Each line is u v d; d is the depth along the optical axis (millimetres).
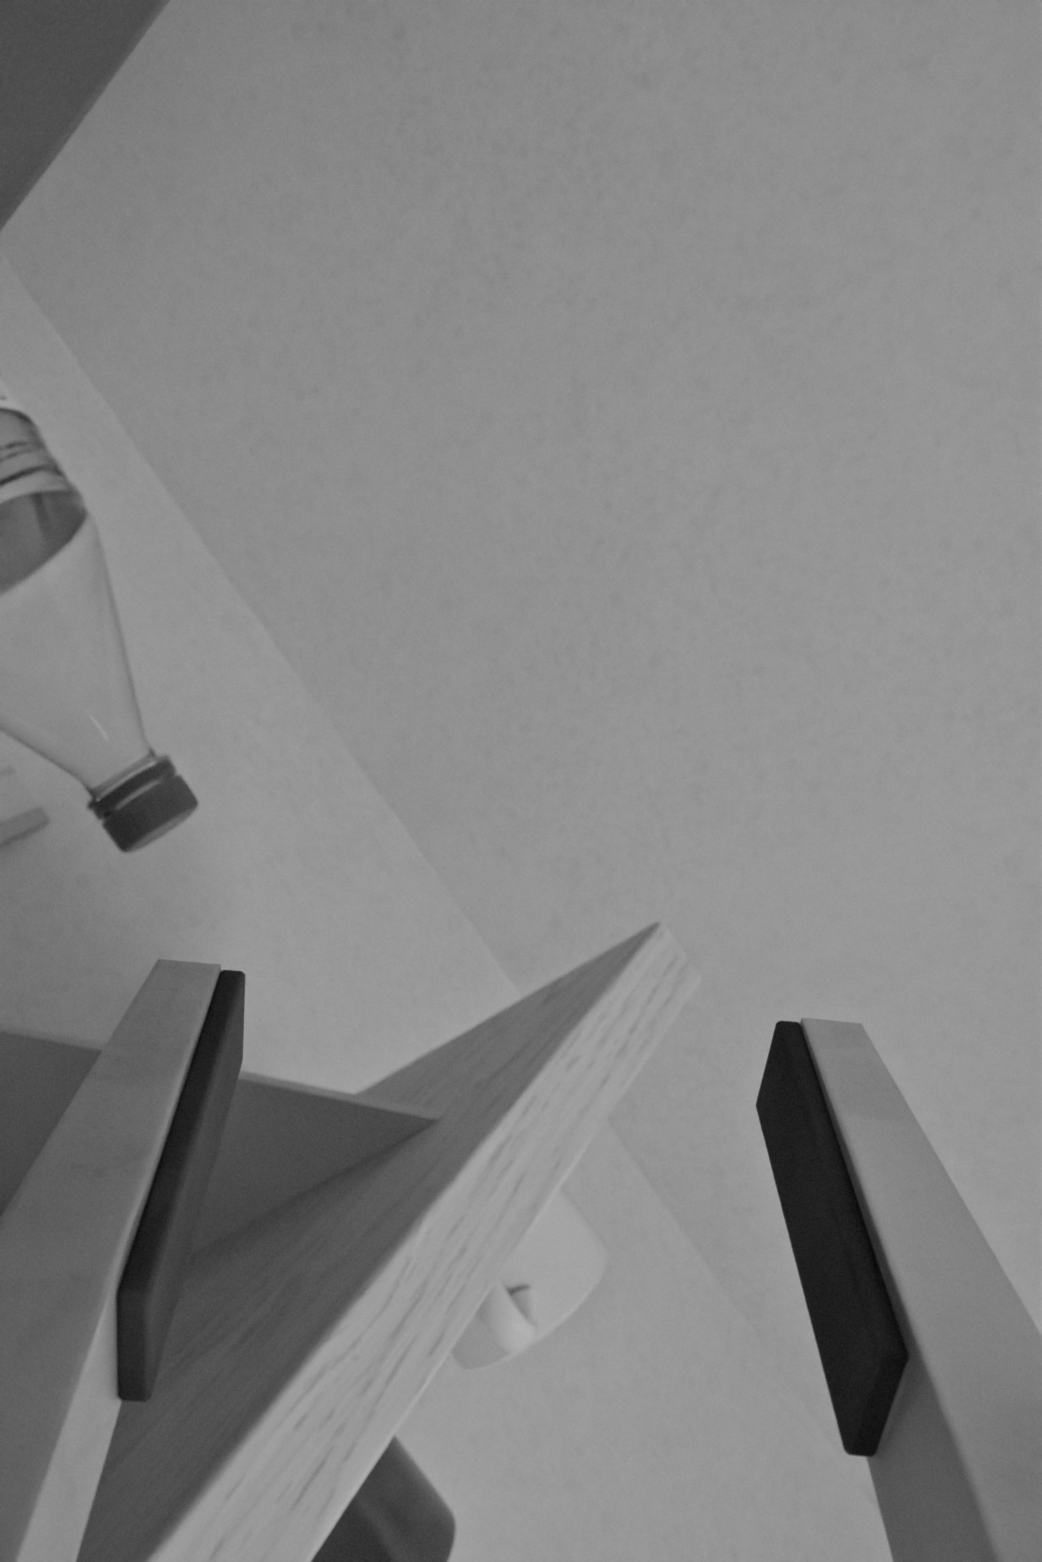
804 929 694
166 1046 97
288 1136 400
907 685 635
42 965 550
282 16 662
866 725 649
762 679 663
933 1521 76
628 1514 640
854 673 643
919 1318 82
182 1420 271
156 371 752
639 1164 781
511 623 709
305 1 655
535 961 768
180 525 766
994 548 602
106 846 606
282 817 704
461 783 752
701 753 688
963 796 640
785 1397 776
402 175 661
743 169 598
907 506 611
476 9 624
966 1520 72
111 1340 79
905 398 598
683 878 713
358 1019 670
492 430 681
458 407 685
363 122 661
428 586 723
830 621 641
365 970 692
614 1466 649
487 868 762
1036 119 549
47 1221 81
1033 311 569
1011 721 621
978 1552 71
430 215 661
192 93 693
